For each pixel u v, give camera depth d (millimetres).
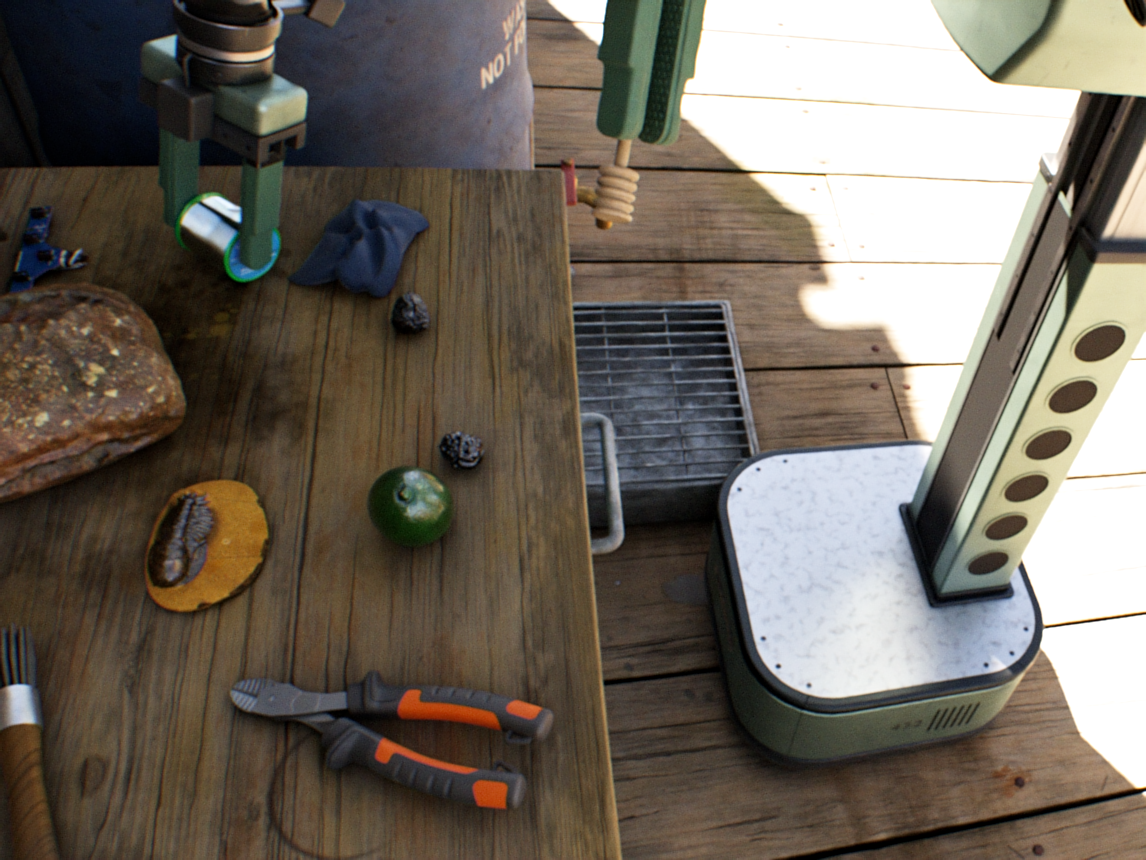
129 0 836
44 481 626
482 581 689
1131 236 1033
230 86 677
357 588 661
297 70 940
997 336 1238
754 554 1462
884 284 2297
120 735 561
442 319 822
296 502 687
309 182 878
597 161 2309
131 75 894
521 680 654
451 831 584
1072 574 1922
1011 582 1550
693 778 1495
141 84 688
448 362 797
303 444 716
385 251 826
